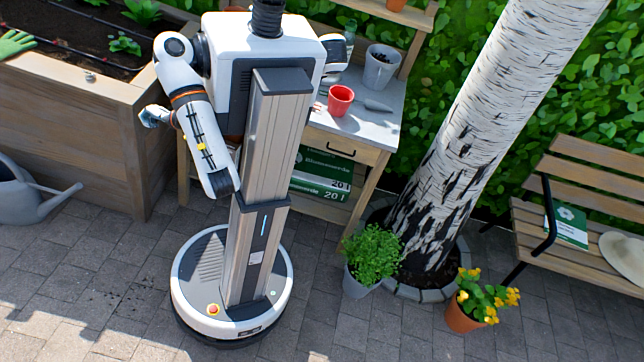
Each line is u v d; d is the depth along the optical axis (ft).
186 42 3.544
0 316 6.075
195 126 3.534
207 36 3.575
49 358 5.859
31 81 5.753
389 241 6.593
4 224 6.931
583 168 7.175
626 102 7.224
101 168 6.702
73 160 6.704
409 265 7.684
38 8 6.650
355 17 7.028
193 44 3.622
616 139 7.560
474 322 6.900
